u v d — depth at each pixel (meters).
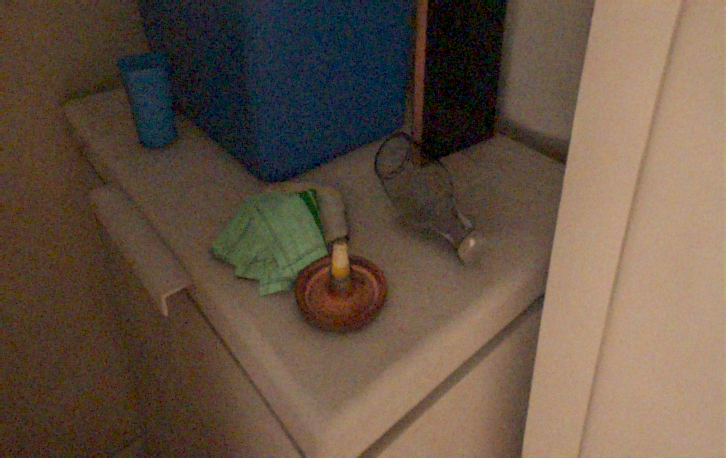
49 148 0.962
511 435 0.700
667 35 0.398
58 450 1.160
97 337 1.131
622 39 0.423
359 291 0.548
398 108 0.823
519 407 0.689
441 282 0.571
